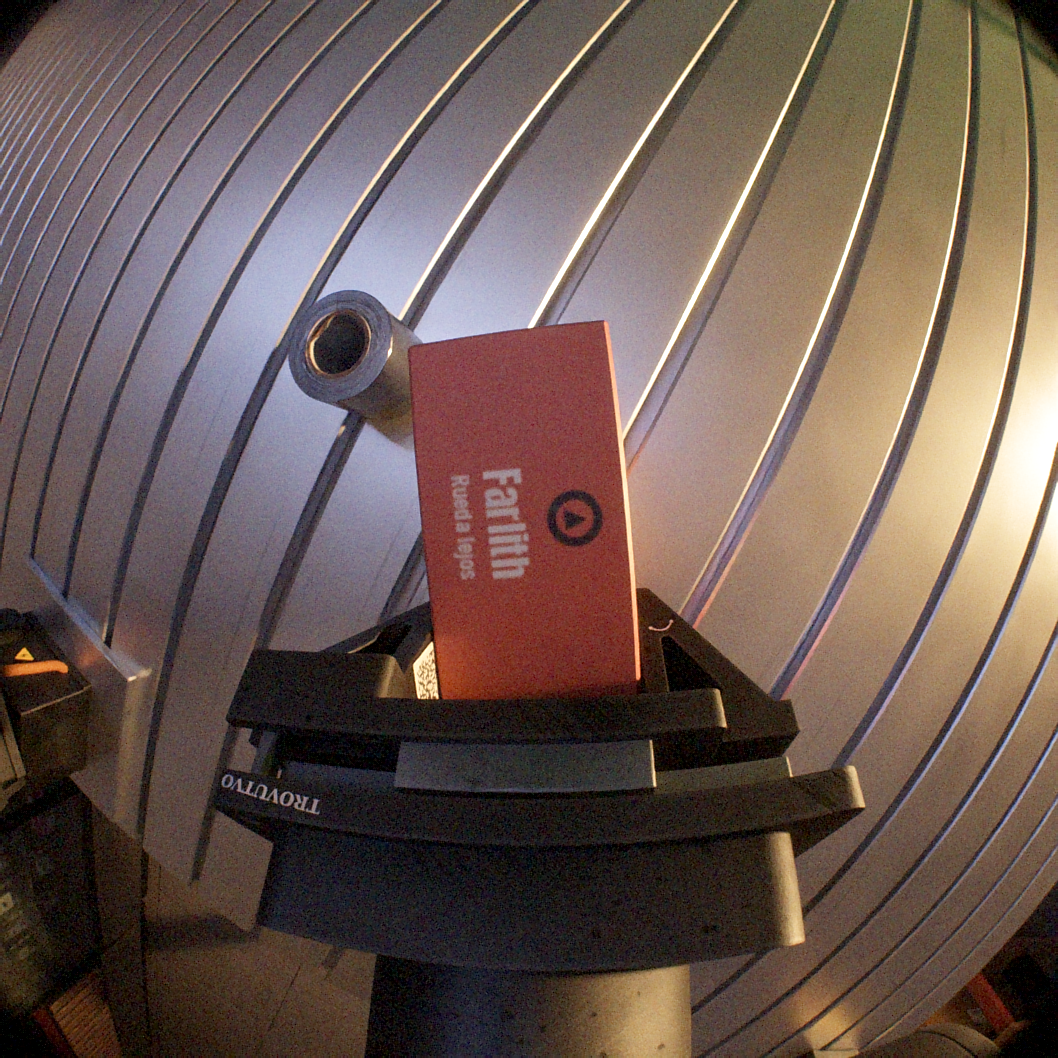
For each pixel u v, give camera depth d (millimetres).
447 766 73
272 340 235
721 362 210
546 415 106
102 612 261
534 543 108
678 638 114
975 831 197
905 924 205
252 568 242
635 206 210
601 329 104
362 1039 1149
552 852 62
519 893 58
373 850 64
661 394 225
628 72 205
